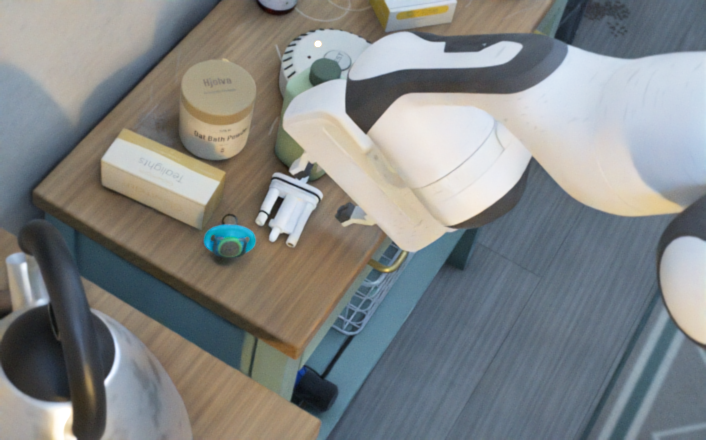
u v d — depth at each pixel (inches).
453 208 46.45
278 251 56.34
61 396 40.04
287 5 64.53
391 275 80.87
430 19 66.01
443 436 87.29
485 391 89.97
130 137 56.55
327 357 80.34
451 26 66.61
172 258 55.21
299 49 61.41
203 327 57.77
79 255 59.17
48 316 40.85
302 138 53.42
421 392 89.08
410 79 43.57
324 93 52.40
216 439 47.78
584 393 91.19
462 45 42.93
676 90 35.36
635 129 36.22
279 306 54.64
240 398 48.97
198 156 58.60
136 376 42.12
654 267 99.10
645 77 36.59
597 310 95.75
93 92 59.03
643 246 100.17
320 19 65.35
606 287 97.18
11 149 54.57
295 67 60.70
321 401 76.55
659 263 33.76
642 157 36.21
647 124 35.87
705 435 90.47
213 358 49.81
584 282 97.12
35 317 40.88
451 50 43.04
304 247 56.69
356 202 55.00
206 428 47.98
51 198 56.04
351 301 83.14
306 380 76.95
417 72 43.47
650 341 94.59
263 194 58.08
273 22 64.68
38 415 40.08
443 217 47.00
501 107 40.45
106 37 57.56
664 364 93.56
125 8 57.87
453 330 92.60
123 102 59.96
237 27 64.07
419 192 46.86
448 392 89.43
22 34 50.85
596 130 37.54
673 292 33.06
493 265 96.68
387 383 89.07
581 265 98.05
